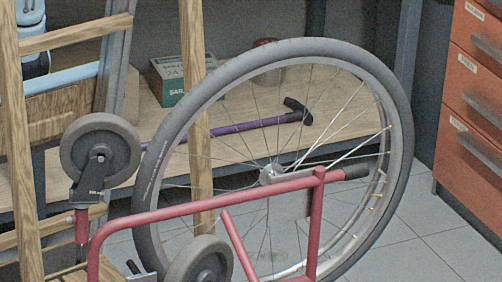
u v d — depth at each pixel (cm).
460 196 426.6
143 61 464.6
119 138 251.4
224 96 449.1
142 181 268.8
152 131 431.3
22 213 287.1
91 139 250.9
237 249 266.6
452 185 429.6
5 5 272.5
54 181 405.0
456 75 417.3
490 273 410.1
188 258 215.7
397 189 297.9
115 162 253.6
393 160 295.0
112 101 336.2
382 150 298.7
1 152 333.3
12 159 283.8
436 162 435.4
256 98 451.7
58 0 441.0
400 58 432.0
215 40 473.1
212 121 438.1
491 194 411.8
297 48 269.9
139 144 251.7
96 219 358.0
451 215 435.3
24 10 323.9
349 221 304.2
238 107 446.3
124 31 325.6
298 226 426.8
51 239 415.4
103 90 334.7
